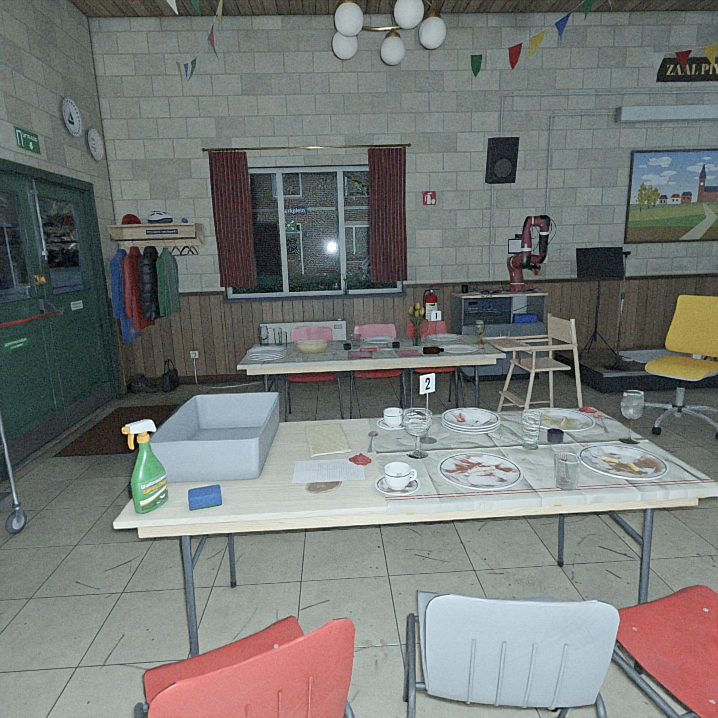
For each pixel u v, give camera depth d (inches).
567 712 57.07
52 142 161.87
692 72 205.81
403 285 218.96
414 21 108.95
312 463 67.70
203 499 56.56
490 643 38.86
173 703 31.01
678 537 96.89
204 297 214.97
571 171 212.11
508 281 220.23
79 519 110.71
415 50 198.63
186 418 75.85
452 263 217.88
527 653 38.89
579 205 215.40
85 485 127.08
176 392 209.47
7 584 89.40
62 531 106.09
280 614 79.85
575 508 58.73
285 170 209.43
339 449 71.63
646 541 62.19
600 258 207.29
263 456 66.82
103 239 195.23
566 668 39.29
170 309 198.19
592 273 206.90
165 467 62.69
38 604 83.97
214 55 195.08
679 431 149.74
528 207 214.48
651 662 47.39
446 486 60.08
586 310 225.49
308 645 34.63
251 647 50.71
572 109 206.72
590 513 106.41
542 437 74.15
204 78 196.63
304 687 36.14
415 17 108.26
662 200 216.49
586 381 200.47
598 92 205.75
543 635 37.93
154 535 56.55
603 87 205.40
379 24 195.82
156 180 203.95
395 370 161.49
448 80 201.63
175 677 47.28
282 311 218.11
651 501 59.08
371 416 171.91
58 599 85.04
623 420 160.32
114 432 163.90
